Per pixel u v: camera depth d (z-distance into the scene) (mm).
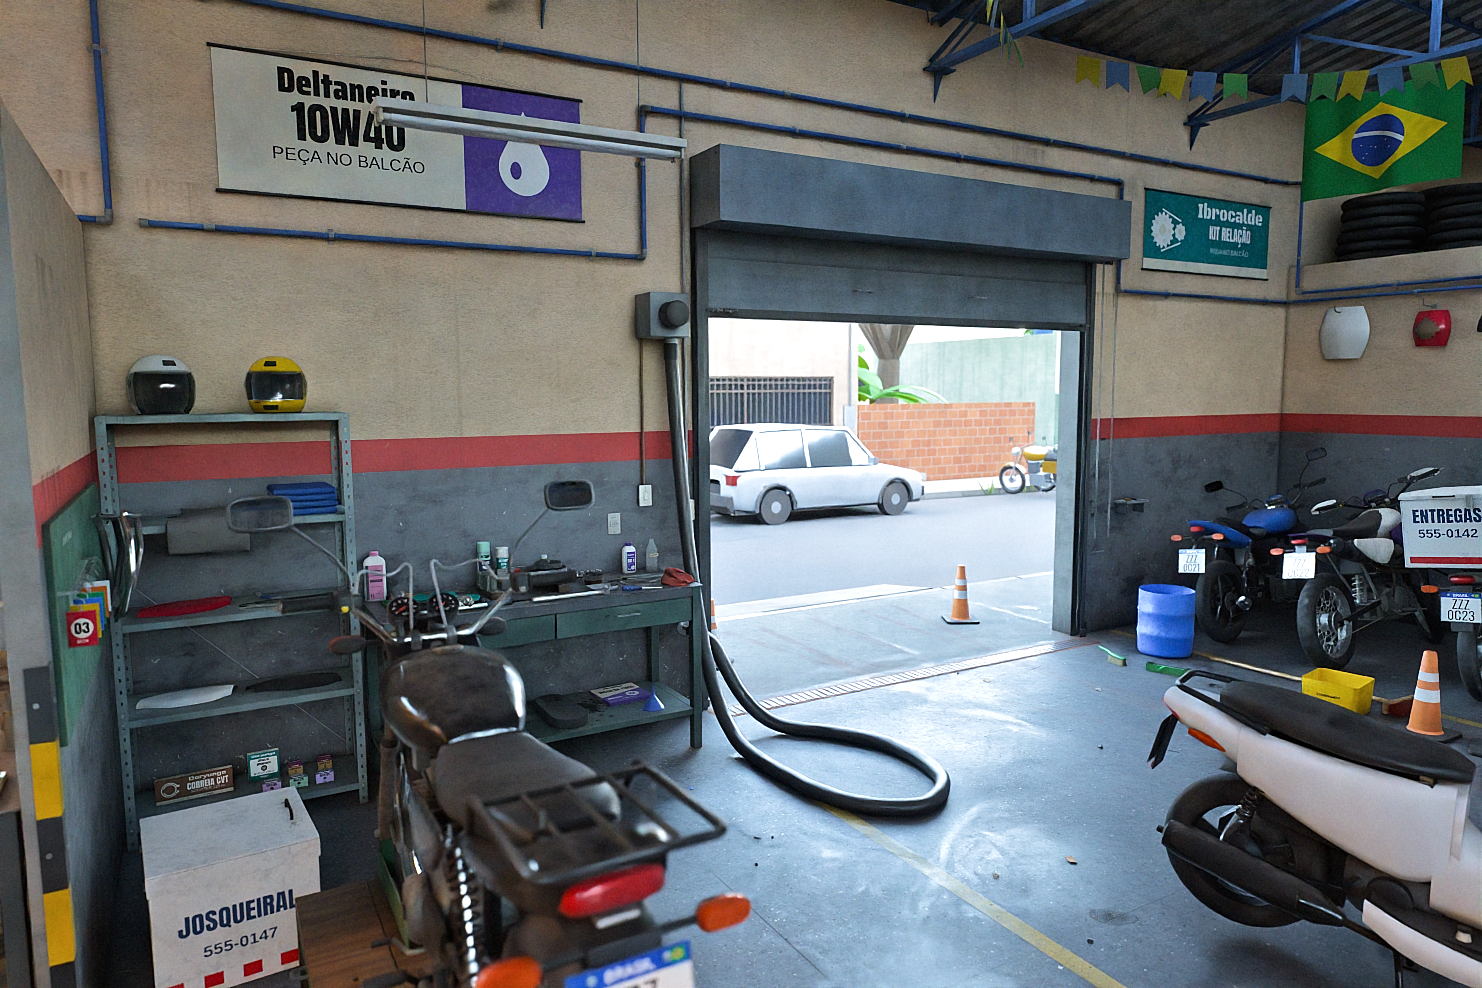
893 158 6065
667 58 5242
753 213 5192
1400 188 9045
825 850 3922
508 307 4929
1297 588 7576
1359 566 6546
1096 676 6265
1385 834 2870
